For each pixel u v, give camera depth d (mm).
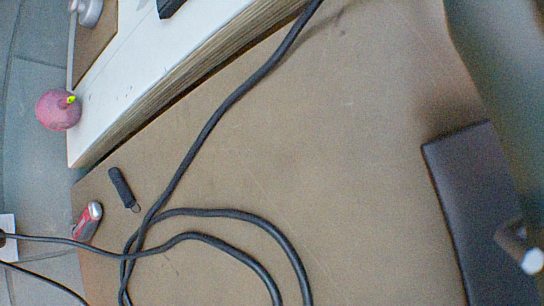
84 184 357
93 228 313
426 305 109
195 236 196
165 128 237
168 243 216
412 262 115
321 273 142
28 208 347
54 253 358
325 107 148
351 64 140
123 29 313
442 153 107
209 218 197
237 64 190
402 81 124
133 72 284
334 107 145
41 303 308
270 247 164
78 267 382
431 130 115
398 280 118
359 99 137
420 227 115
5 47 374
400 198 122
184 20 233
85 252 351
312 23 155
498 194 92
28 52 415
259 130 174
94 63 366
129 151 276
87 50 381
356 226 133
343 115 141
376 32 132
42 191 376
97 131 336
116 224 288
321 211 145
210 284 193
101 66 347
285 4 199
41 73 432
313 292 144
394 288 119
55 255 358
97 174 328
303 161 154
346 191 138
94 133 342
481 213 95
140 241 244
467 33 55
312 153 151
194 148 203
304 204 152
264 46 176
